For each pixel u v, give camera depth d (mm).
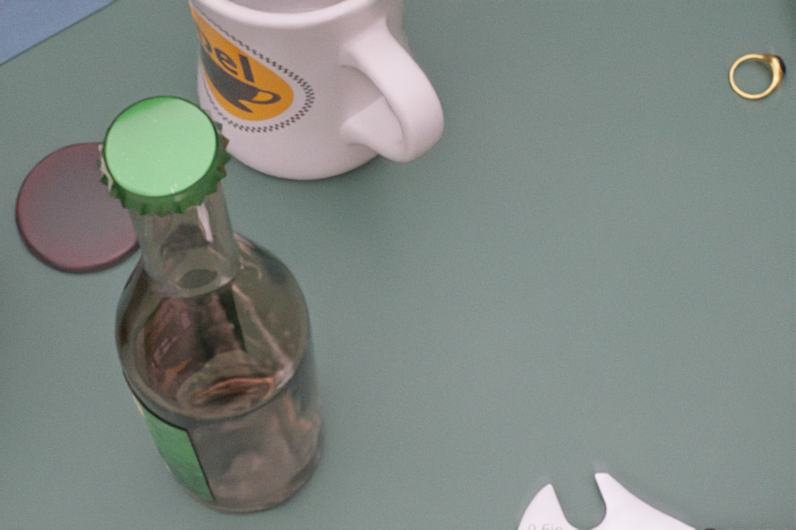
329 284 602
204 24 541
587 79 641
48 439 576
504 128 631
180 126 368
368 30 535
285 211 615
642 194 620
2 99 634
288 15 510
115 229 605
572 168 624
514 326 596
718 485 572
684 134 631
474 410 583
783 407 584
